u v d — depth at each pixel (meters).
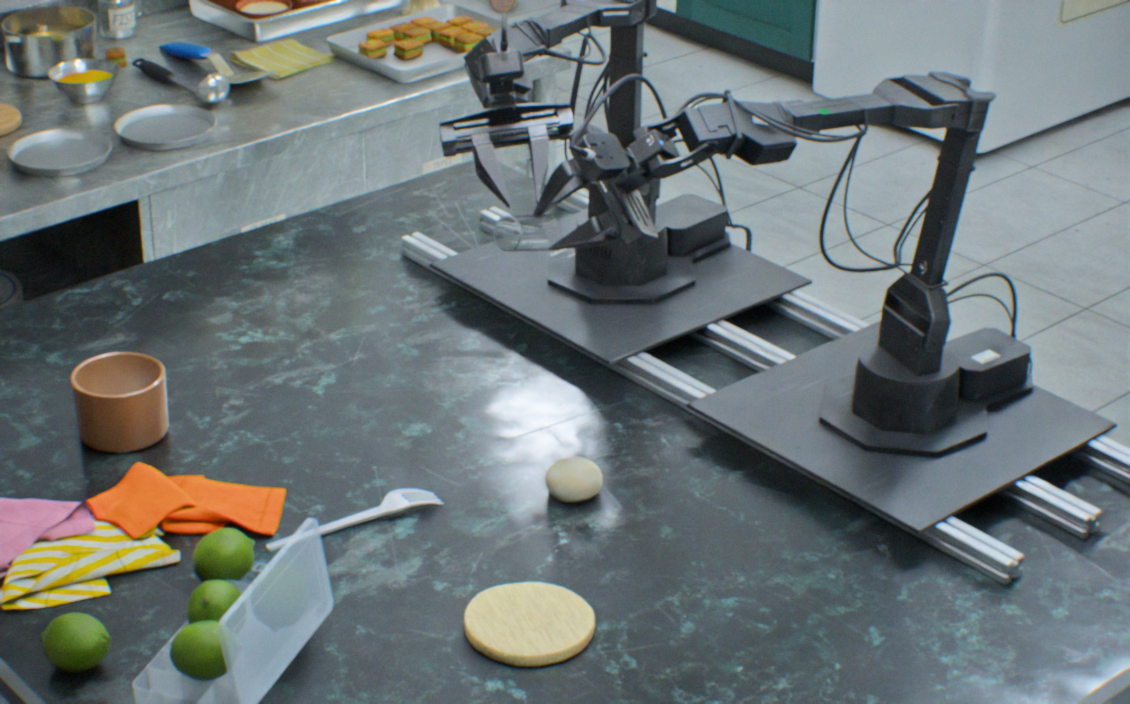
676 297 2.821
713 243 2.955
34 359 2.720
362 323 2.821
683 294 2.829
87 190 3.198
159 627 2.190
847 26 5.642
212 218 3.421
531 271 2.888
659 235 2.823
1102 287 4.829
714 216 2.935
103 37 3.833
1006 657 2.155
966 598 2.252
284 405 2.618
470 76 2.396
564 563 2.309
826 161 5.483
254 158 3.389
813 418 2.531
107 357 2.557
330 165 3.548
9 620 2.196
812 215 5.171
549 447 2.533
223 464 2.489
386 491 2.439
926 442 2.464
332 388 2.659
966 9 5.302
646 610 2.230
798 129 2.215
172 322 2.818
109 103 3.530
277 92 3.578
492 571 2.294
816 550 2.336
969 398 2.555
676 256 2.916
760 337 2.795
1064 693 2.100
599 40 6.312
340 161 3.560
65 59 3.630
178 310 2.850
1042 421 2.529
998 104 5.408
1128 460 2.458
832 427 2.503
